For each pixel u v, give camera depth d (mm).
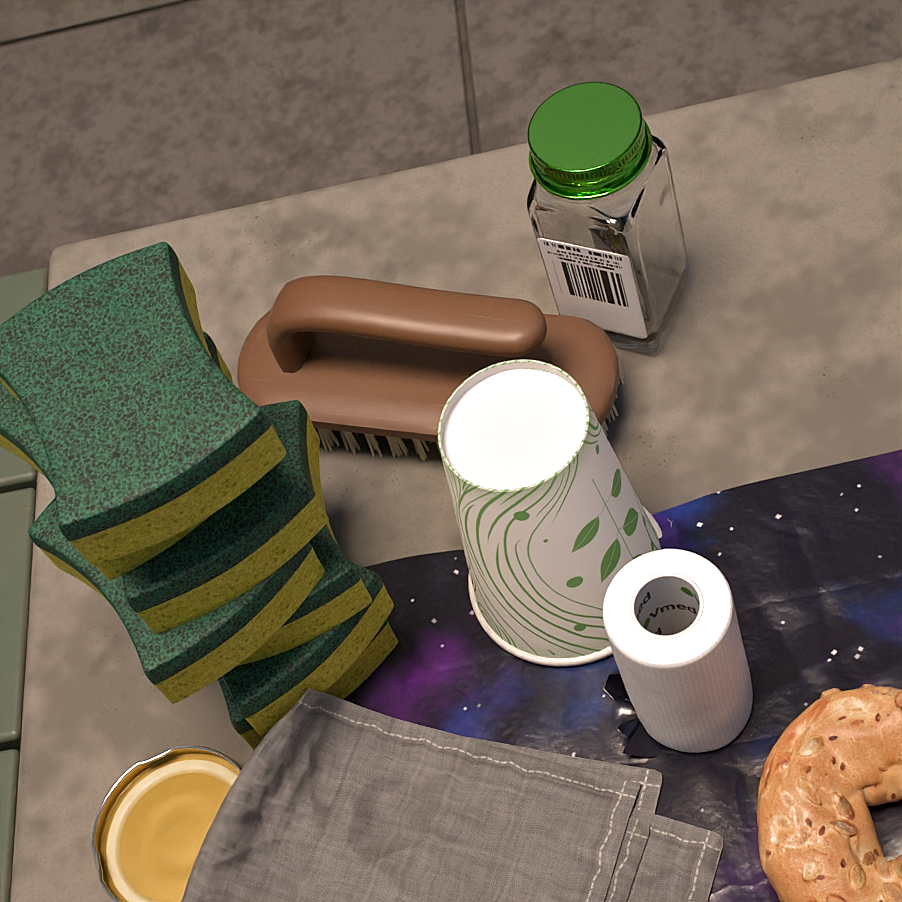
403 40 2041
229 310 808
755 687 655
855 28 1893
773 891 615
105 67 2132
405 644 697
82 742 709
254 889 646
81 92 2119
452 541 718
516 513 601
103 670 724
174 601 583
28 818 697
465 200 809
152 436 538
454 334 681
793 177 773
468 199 809
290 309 702
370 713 674
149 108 2079
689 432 718
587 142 655
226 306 809
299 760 660
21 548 785
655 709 619
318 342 740
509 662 683
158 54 2123
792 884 589
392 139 1966
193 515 547
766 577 676
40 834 692
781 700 650
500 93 1963
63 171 2058
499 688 678
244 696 639
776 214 765
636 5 1984
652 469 714
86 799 696
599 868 627
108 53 2143
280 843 653
